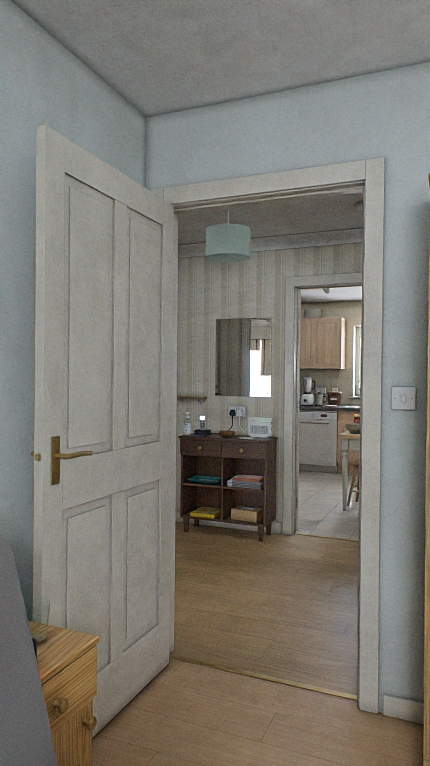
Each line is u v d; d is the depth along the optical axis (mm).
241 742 2003
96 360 1997
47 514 1762
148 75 2227
